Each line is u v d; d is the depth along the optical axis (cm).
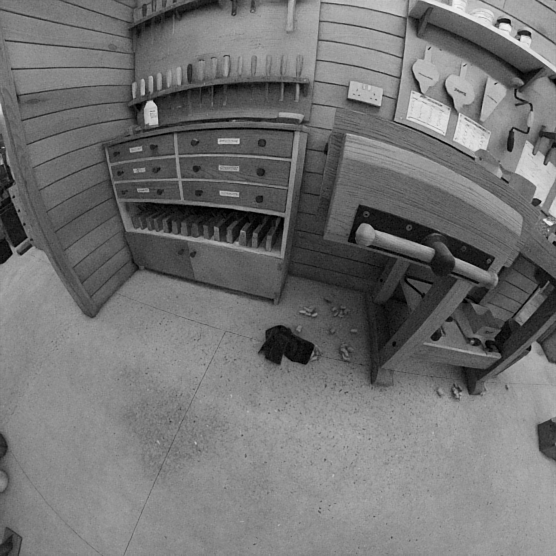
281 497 48.8
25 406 48.4
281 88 59.9
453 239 24.1
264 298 120.1
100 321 97.2
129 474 46.9
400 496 43.1
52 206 58.1
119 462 49.3
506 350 54.2
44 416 50.2
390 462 55.3
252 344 97.0
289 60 52.8
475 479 36.1
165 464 53.6
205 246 99.5
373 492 47.0
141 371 80.4
